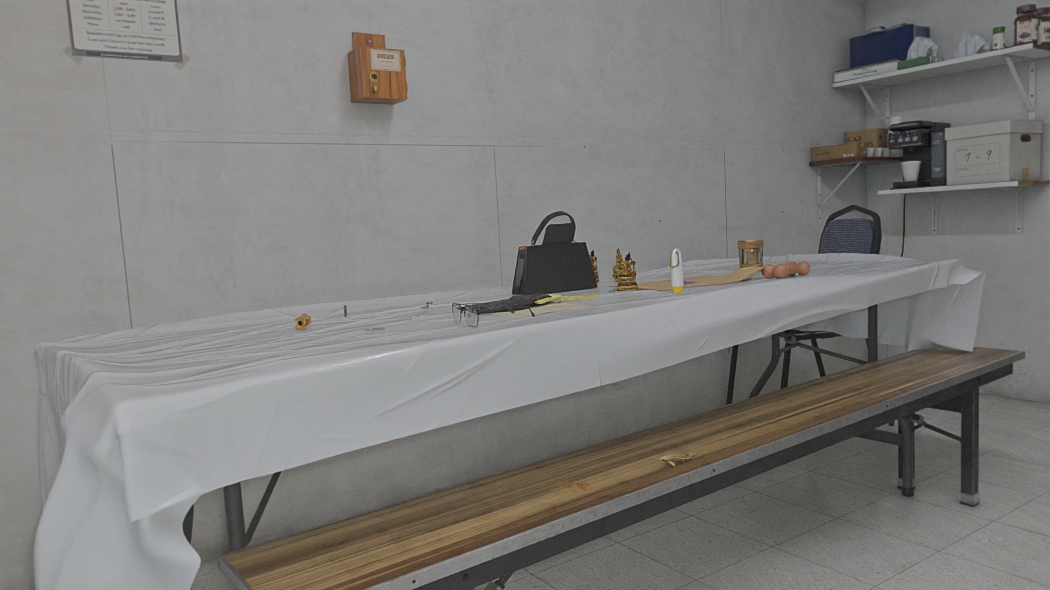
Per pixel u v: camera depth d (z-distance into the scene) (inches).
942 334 98.20
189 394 39.49
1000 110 136.56
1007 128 125.53
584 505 52.64
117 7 80.31
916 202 150.81
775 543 84.48
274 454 42.52
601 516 52.49
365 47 91.64
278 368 43.47
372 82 92.38
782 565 79.18
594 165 117.78
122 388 39.85
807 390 82.11
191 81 84.77
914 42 138.60
